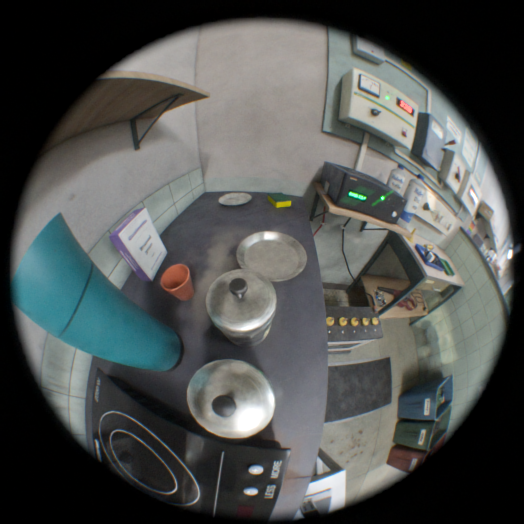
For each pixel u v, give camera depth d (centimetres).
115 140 12.3
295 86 23.9
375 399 57.7
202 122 39.9
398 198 30.4
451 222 36.8
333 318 65.6
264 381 10.5
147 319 14.0
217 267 34.1
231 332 14.2
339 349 82.0
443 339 45.3
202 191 66.9
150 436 5.7
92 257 17.5
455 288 42.6
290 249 38.9
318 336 23.9
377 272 102.0
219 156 55.3
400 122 15.3
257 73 19.5
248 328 14.0
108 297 7.9
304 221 49.5
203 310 26.7
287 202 54.6
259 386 10.0
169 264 34.3
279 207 55.4
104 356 6.4
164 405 13.3
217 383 9.8
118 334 8.1
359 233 78.2
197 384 9.6
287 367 20.4
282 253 37.8
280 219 49.4
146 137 21.6
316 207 71.1
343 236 79.2
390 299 87.1
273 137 46.4
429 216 45.5
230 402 7.4
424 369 53.7
